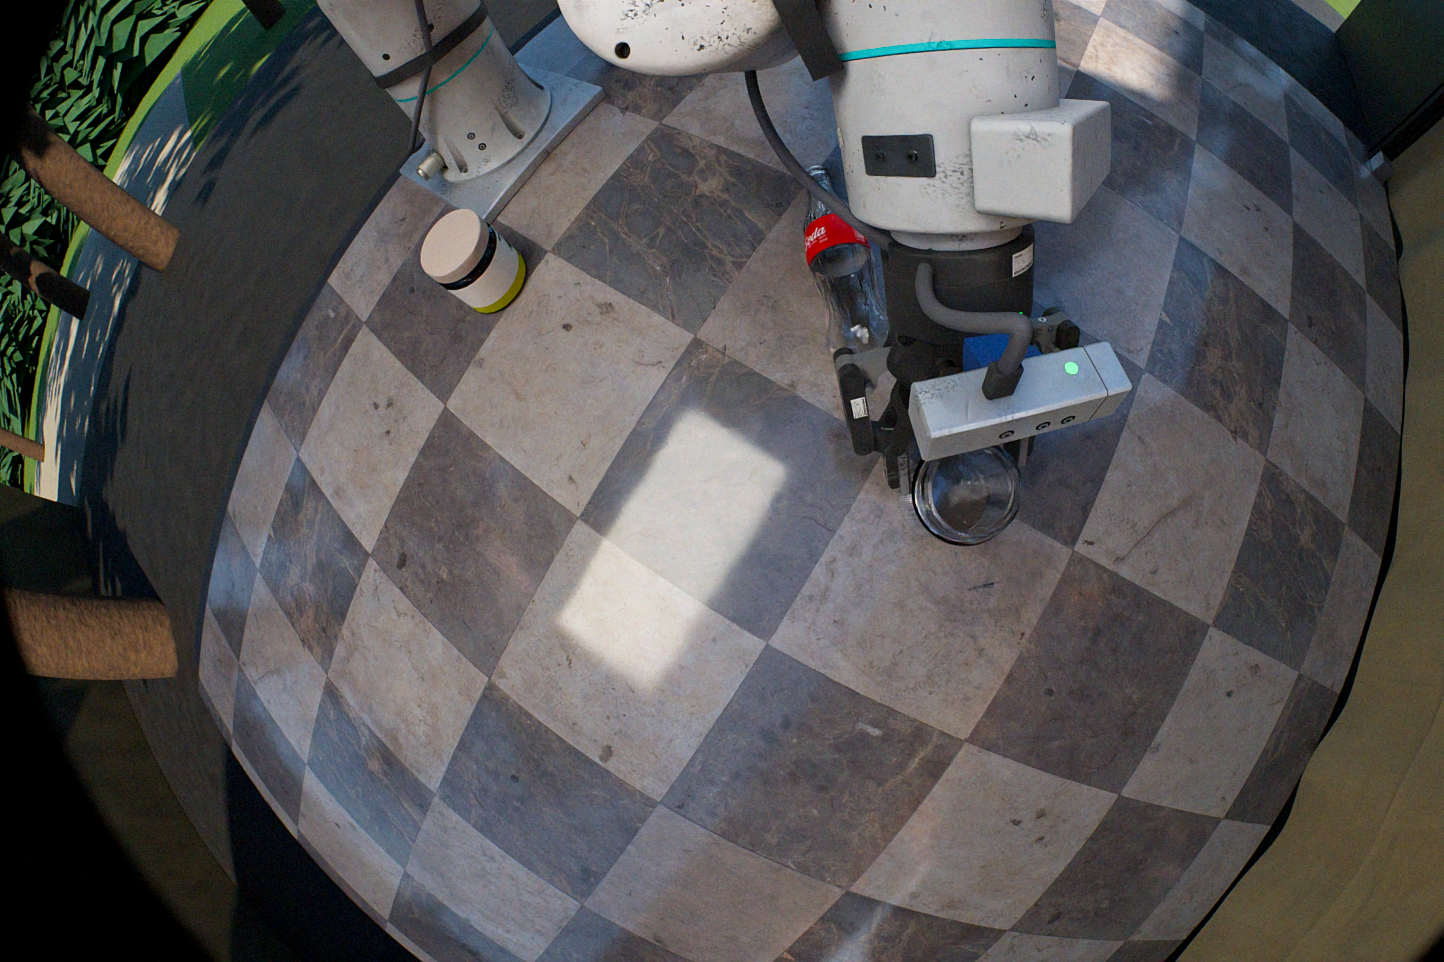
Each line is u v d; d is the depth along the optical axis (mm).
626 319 411
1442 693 160
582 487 375
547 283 421
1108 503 370
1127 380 183
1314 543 352
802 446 384
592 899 271
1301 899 145
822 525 369
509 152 435
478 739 313
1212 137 483
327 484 368
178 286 1492
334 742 291
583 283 420
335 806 263
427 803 286
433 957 204
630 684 334
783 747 323
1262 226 448
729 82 483
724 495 374
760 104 269
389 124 1644
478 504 369
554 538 363
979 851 292
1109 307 415
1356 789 190
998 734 323
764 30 149
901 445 287
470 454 380
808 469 379
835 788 313
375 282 427
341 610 335
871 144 180
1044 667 337
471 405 391
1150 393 394
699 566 360
